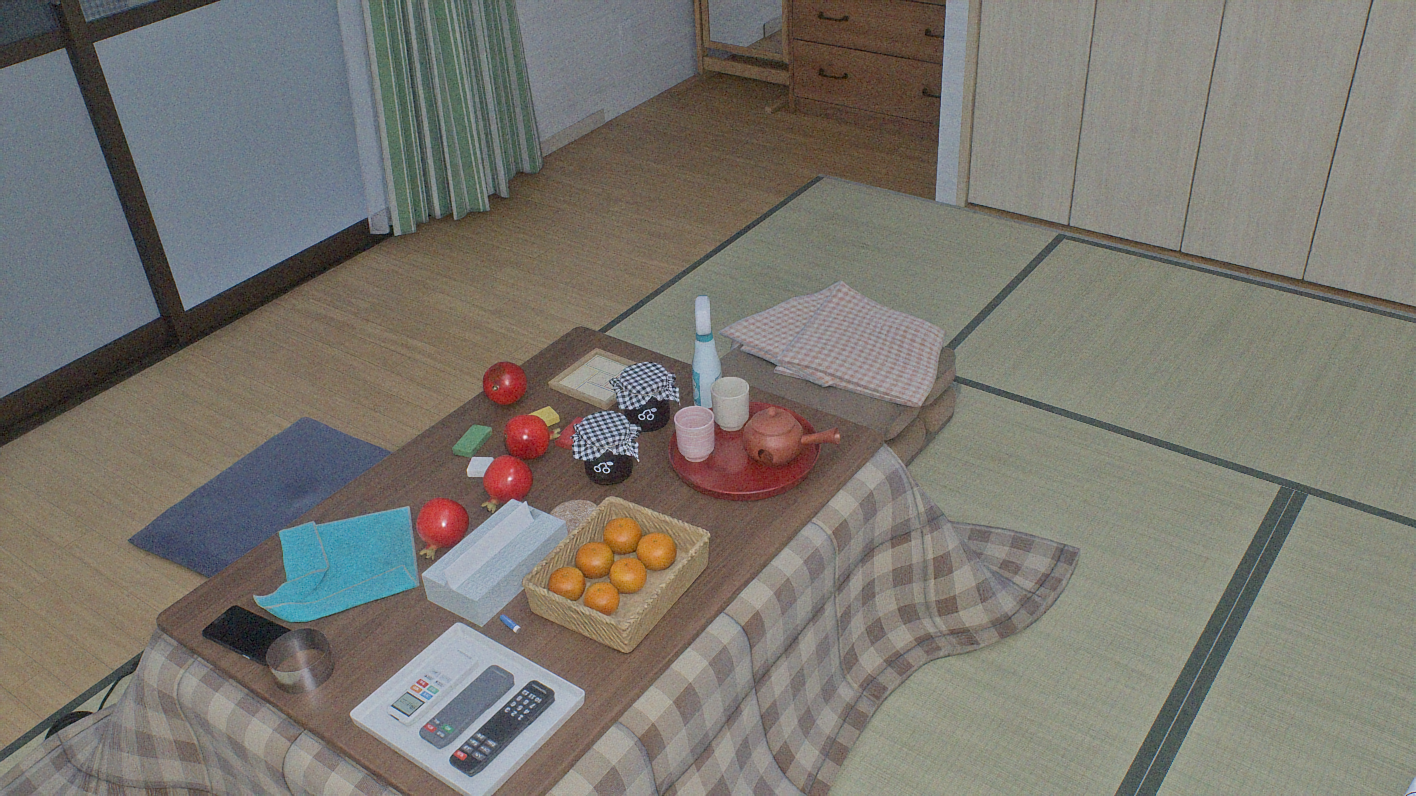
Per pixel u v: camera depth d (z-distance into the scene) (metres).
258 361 3.396
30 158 3.038
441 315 3.543
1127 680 2.280
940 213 3.879
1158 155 3.455
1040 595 2.417
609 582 1.966
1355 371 3.042
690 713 1.832
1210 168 3.385
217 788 2.002
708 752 1.887
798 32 4.434
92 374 3.334
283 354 3.418
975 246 3.688
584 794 1.685
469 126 3.863
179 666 1.927
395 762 1.705
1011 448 2.872
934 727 2.218
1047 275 3.520
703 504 2.123
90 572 2.709
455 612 1.936
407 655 1.870
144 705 1.982
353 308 3.607
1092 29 3.397
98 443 3.116
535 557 1.979
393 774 1.688
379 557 2.056
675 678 1.834
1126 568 2.522
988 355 3.200
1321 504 2.647
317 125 3.652
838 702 2.206
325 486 2.809
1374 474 2.717
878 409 2.642
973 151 3.799
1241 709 2.209
